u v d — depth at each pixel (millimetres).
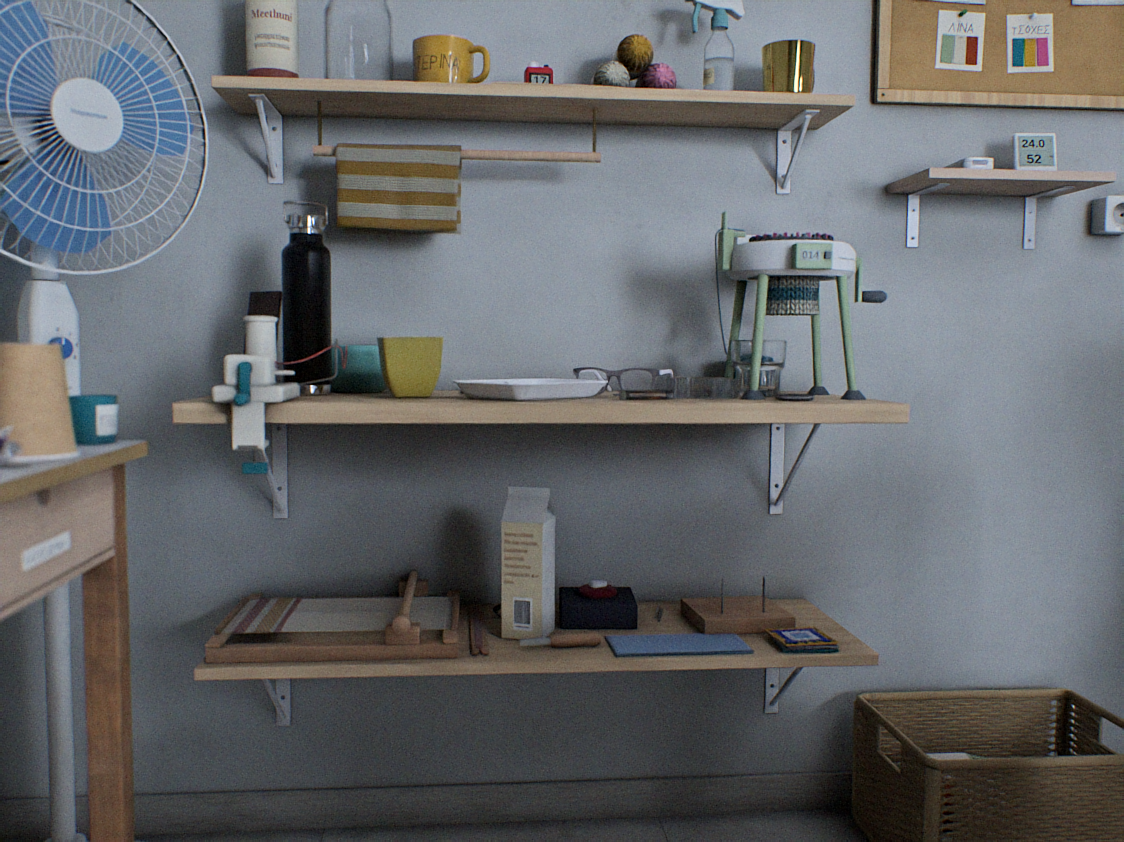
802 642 1523
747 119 1711
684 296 1792
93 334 1707
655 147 1767
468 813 1822
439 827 1805
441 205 1612
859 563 1859
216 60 1691
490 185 1747
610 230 1771
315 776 1799
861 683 1877
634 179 1768
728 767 1866
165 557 1746
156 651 1757
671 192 1776
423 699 1805
